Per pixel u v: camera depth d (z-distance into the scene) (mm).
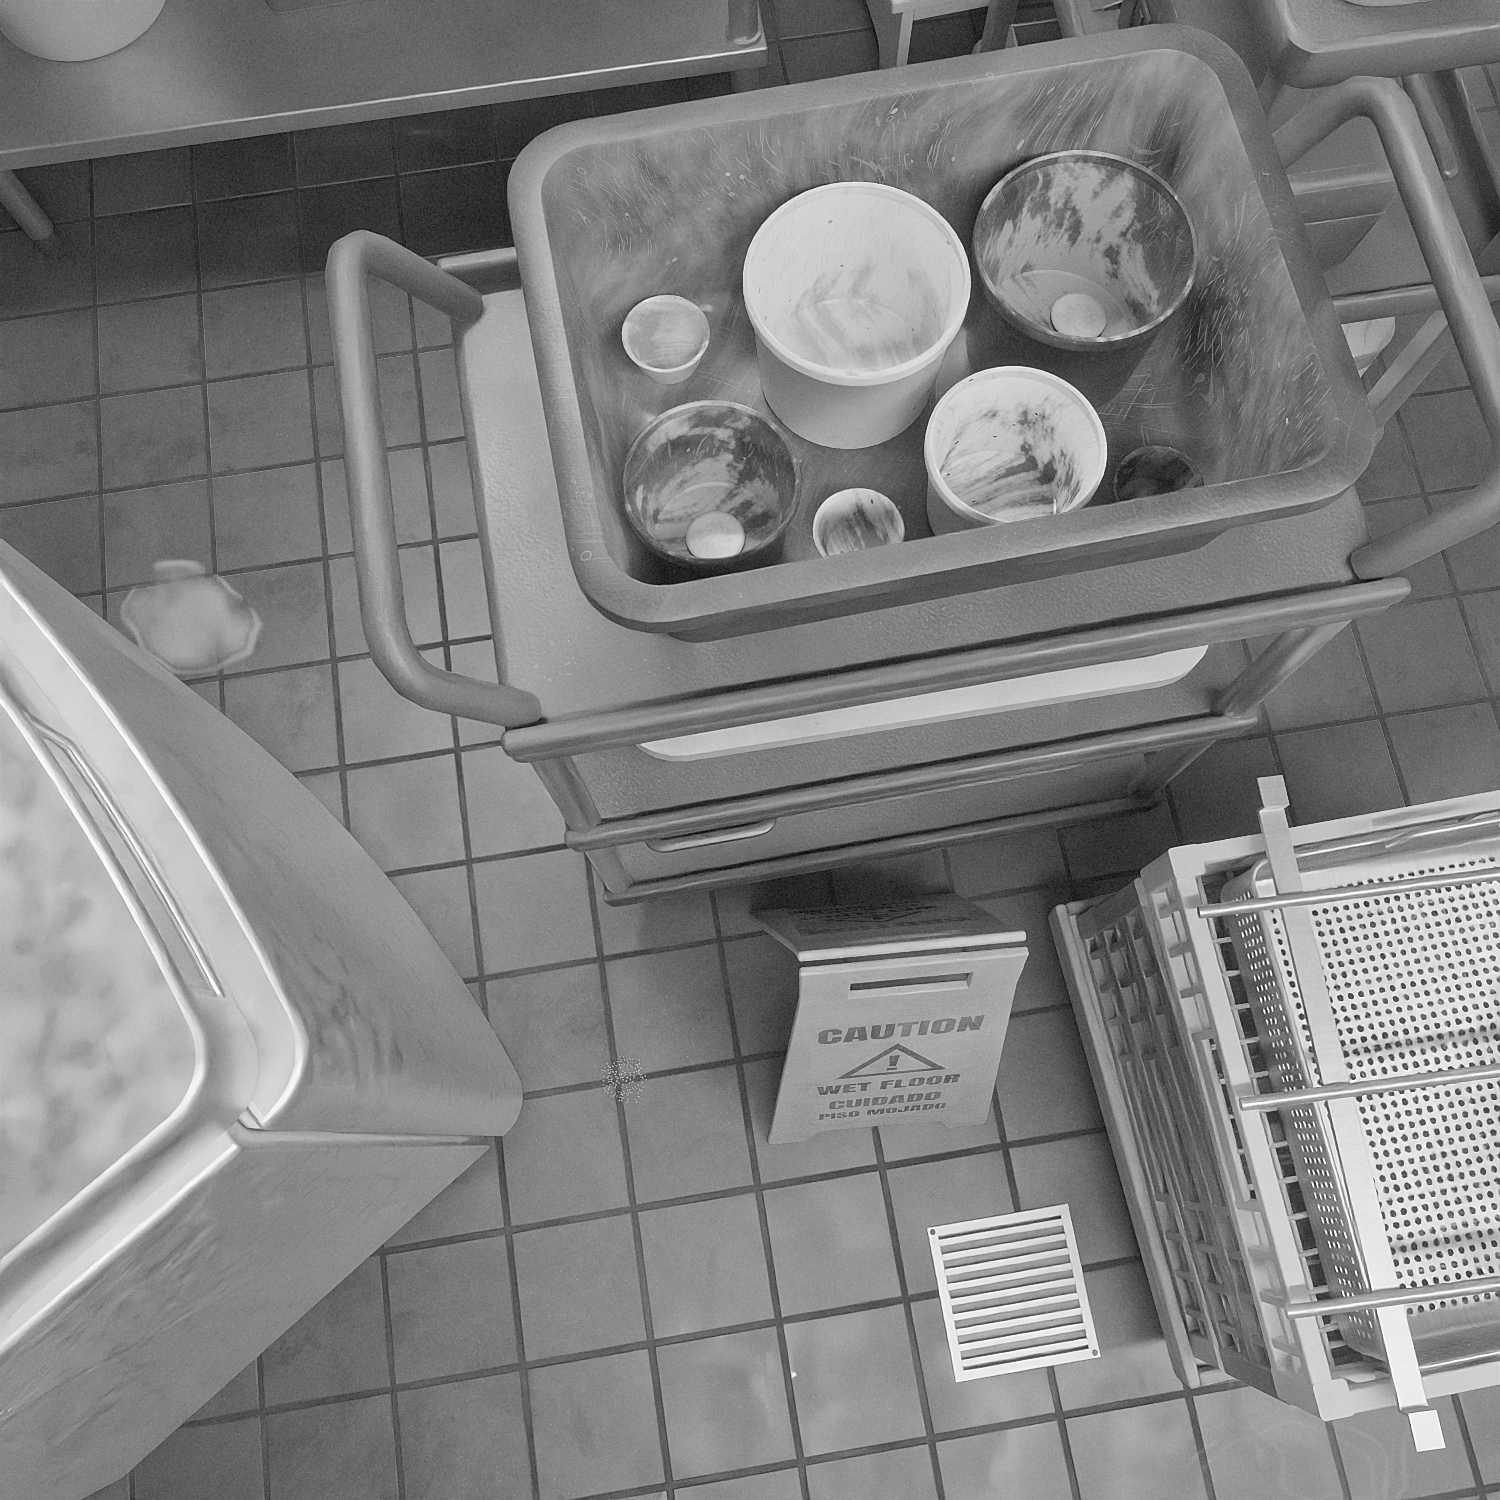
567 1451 1622
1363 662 1896
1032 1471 1614
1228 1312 1373
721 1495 1608
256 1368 1650
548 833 1831
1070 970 1608
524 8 1915
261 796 1284
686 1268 1678
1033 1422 1630
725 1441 1624
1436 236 995
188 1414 1570
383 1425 1631
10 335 2047
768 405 1093
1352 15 1117
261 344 2042
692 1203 1699
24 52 1898
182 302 2062
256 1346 1547
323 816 1652
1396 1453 1617
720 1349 1652
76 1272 853
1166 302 1018
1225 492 879
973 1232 1694
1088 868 1815
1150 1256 1519
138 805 937
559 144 956
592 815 1281
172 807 936
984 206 990
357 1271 1679
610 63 1888
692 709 1001
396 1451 1625
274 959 916
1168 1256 1520
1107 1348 1651
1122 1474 1612
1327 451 888
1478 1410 1630
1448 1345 1183
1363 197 1370
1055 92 992
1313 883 1339
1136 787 1646
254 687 1891
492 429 1093
